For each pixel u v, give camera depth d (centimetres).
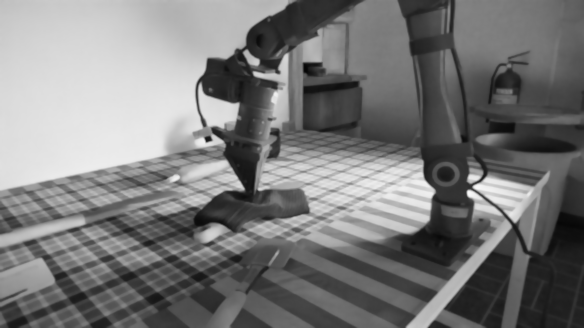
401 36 276.4
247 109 64.5
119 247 58.7
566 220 230.3
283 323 41.9
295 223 66.7
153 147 110.3
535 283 173.4
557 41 215.0
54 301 45.6
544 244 191.6
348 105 213.7
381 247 58.3
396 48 280.8
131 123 104.2
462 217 57.1
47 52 86.7
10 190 84.4
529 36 224.6
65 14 87.9
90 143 97.3
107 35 95.6
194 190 83.5
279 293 47.2
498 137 219.5
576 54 211.5
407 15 52.7
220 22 119.2
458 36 250.9
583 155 219.0
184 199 78.3
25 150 86.9
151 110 107.8
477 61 246.4
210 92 67.1
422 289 47.7
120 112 101.5
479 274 181.5
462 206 56.6
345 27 298.6
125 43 99.2
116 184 87.7
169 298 46.2
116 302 45.4
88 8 91.2
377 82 296.7
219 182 88.6
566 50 214.2
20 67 83.4
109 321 42.1
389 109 294.7
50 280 49.5
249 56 130.1
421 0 50.7
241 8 124.1
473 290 169.2
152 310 44.0
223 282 49.6
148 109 107.1
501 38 234.6
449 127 54.6
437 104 54.4
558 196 183.9
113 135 101.2
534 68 226.3
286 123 145.5
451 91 261.2
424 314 44.6
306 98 185.0
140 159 108.0
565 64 215.8
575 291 166.9
